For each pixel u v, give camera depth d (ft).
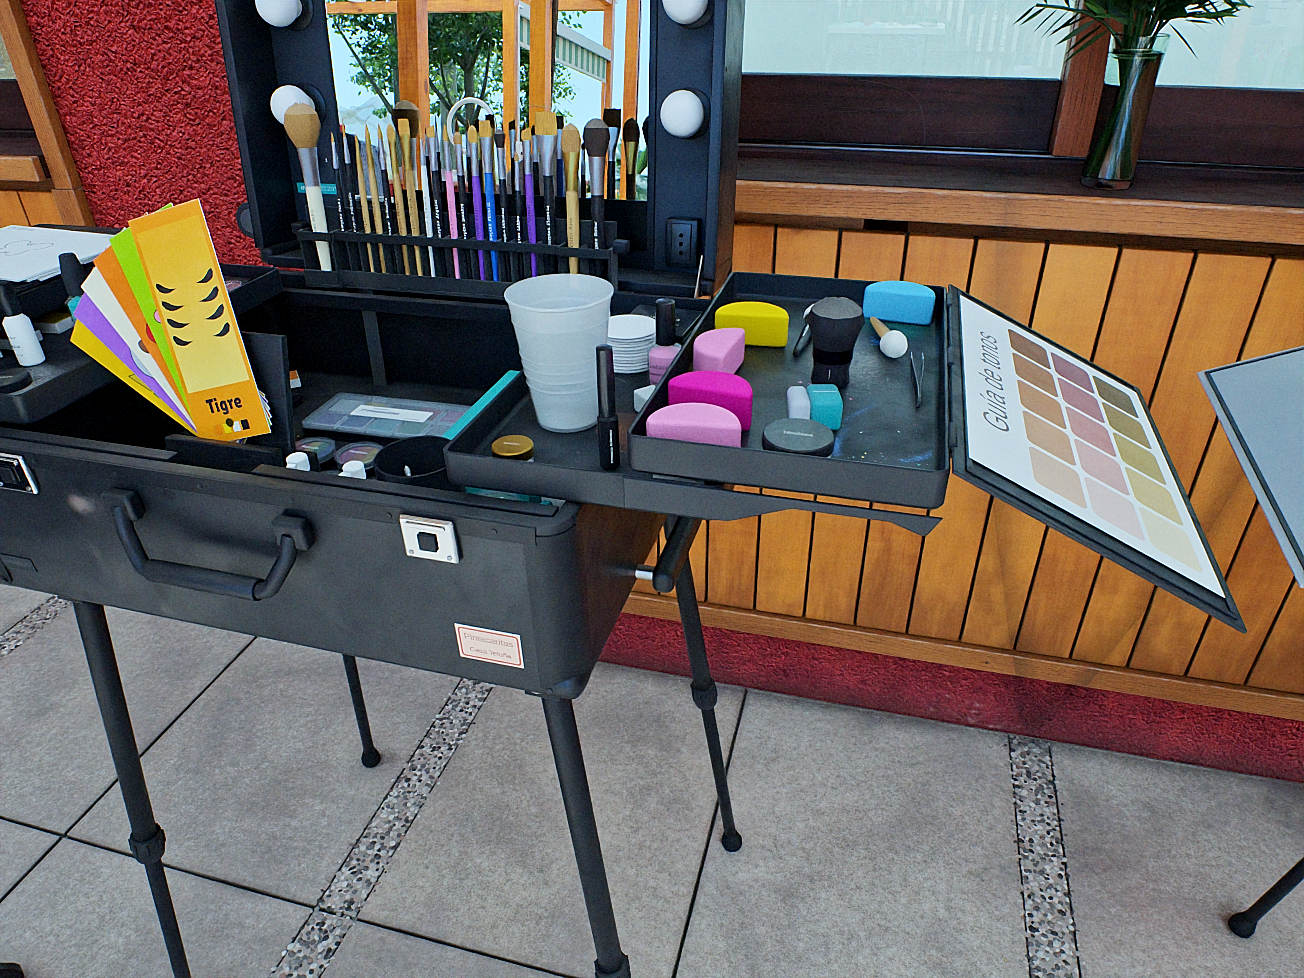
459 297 3.287
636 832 4.762
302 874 4.566
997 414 1.930
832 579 5.005
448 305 3.079
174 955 3.659
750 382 2.200
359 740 5.356
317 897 4.451
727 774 5.091
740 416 1.949
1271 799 4.850
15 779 5.117
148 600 2.413
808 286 2.676
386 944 4.229
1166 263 3.686
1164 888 4.403
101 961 4.165
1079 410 2.180
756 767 5.131
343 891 4.482
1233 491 4.120
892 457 1.863
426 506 1.954
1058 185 3.741
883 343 2.278
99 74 4.601
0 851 4.693
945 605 4.894
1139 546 1.719
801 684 5.551
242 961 4.164
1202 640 4.581
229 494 2.087
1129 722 5.035
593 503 1.921
